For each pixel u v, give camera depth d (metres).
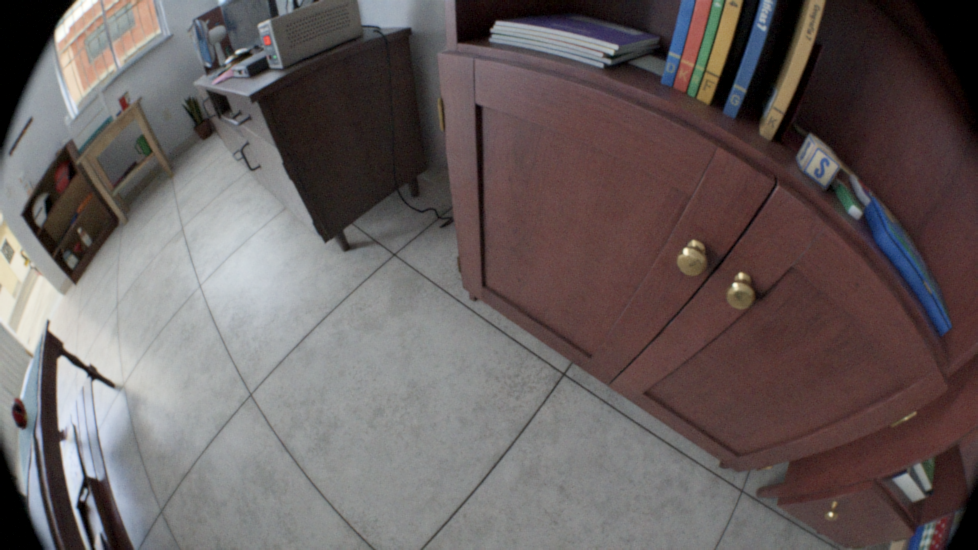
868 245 0.143
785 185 0.183
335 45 0.493
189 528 0.410
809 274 0.200
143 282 0.843
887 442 0.183
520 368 0.713
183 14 0.777
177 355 0.682
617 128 0.256
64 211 0.618
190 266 0.882
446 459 0.602
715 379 0.396
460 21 0.280
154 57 0.812
